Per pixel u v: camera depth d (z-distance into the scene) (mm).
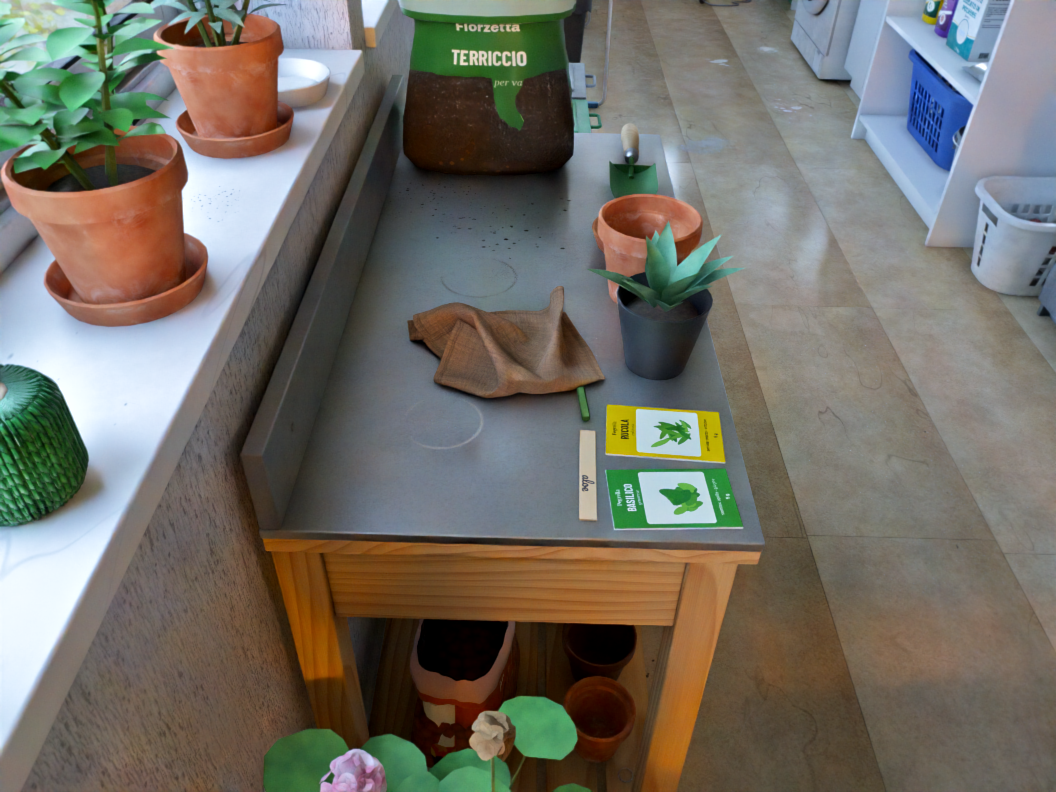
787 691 1533
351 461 819
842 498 1905
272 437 720
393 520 762
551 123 1251
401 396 896
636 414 874
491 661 1180
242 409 739
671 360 900
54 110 562
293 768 540
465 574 803
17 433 452
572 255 1126
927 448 2036
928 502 1899
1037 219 2575
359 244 1063
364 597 828
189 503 627
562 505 779
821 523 1846
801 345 2353
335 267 936
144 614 557
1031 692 1538
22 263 706
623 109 3675
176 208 628
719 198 3036
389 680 1304
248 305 702
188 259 702
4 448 448
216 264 709
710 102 3752
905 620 1655
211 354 623
